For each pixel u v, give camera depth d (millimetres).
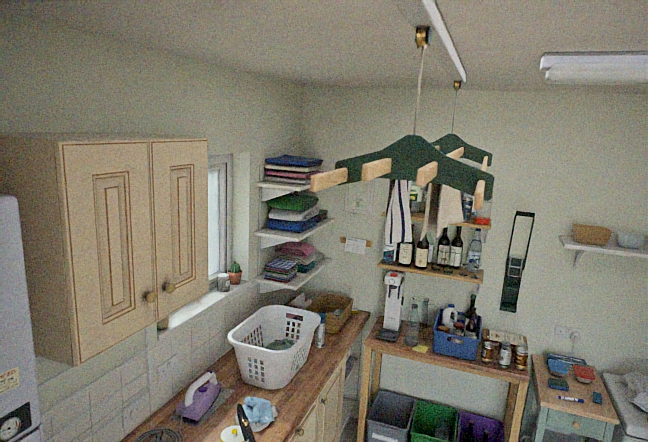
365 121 2936
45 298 1156
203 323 2279
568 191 2597
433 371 3121
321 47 1462
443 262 2836
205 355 2336
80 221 1113
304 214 2680
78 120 1432
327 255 3230
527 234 2724
